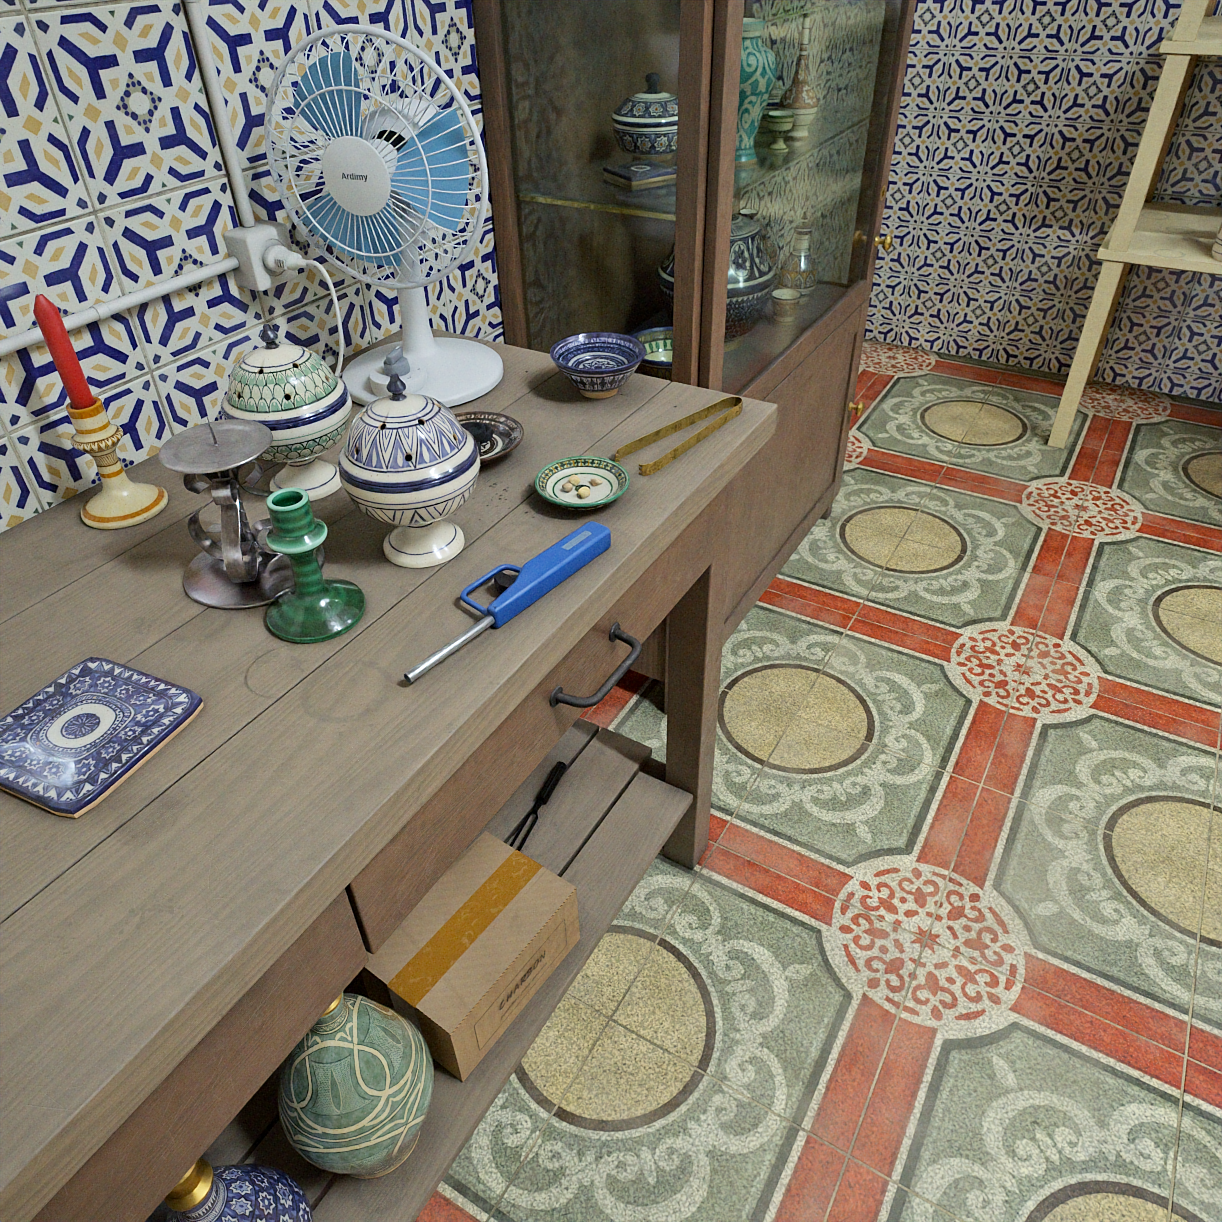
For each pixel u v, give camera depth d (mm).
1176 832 1626
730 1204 1186
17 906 582
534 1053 1348
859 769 1762
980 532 2389
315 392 897
